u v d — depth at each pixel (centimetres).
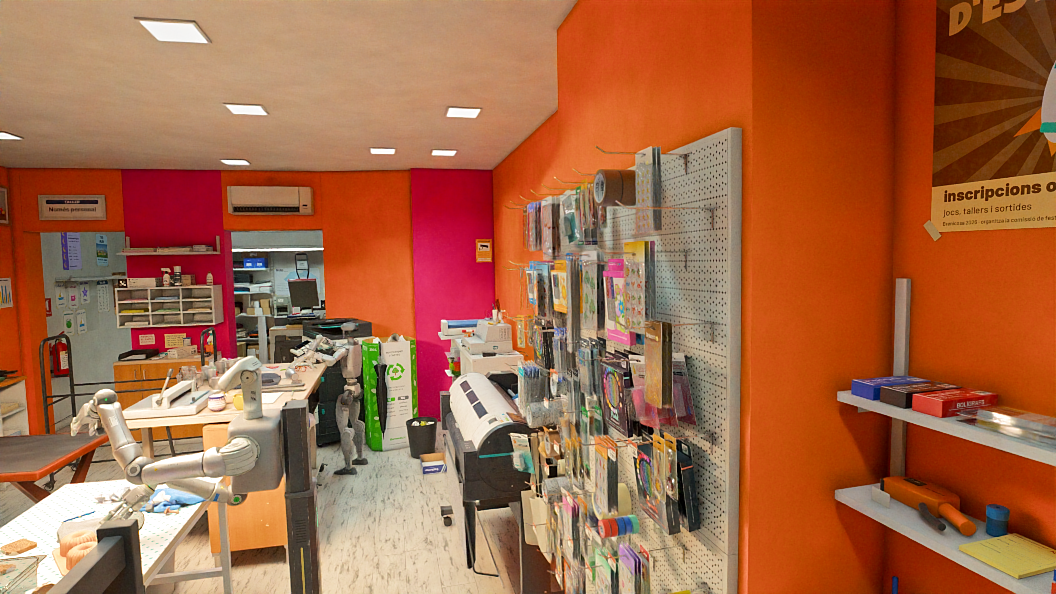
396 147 506.7
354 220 630.6
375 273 634.9
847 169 127.9
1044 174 100.2
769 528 128.4
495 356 416.5
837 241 128.3
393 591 306.5
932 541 105.5
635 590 143.5
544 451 243.8
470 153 541.6
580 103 227.7
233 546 324.7
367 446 555.5
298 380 418.8
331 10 230.6
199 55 275.3
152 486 219.9
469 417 300.1
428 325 631.5
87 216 571.8
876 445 134.7
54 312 625.5
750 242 123.2
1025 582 90.2
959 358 117.4
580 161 230.1
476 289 642.5
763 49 120.7
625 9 182.2
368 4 226.2
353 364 479.6
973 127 112.6
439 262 630.4
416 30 252.9
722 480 131.5
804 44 123.2
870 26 127.3
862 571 136.0
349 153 529.1
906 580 131.2
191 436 566.4
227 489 238.8
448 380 640.7
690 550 147.0
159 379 511.1
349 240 631.9
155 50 267.0
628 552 147.1
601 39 203.3
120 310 560.9
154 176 585.8
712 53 134.7
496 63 297.4
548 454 232.6
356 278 634.9
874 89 128.5
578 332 191.2
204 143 471.2
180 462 192.8
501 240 601.6
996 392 110.1
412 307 638.2
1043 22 99.1
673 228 150.6
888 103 129.7
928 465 125.1
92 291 709.4
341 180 627.4
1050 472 100.8
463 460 259.7
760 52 120.6
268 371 461.3
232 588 294.4
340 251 632.5
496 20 244.1
